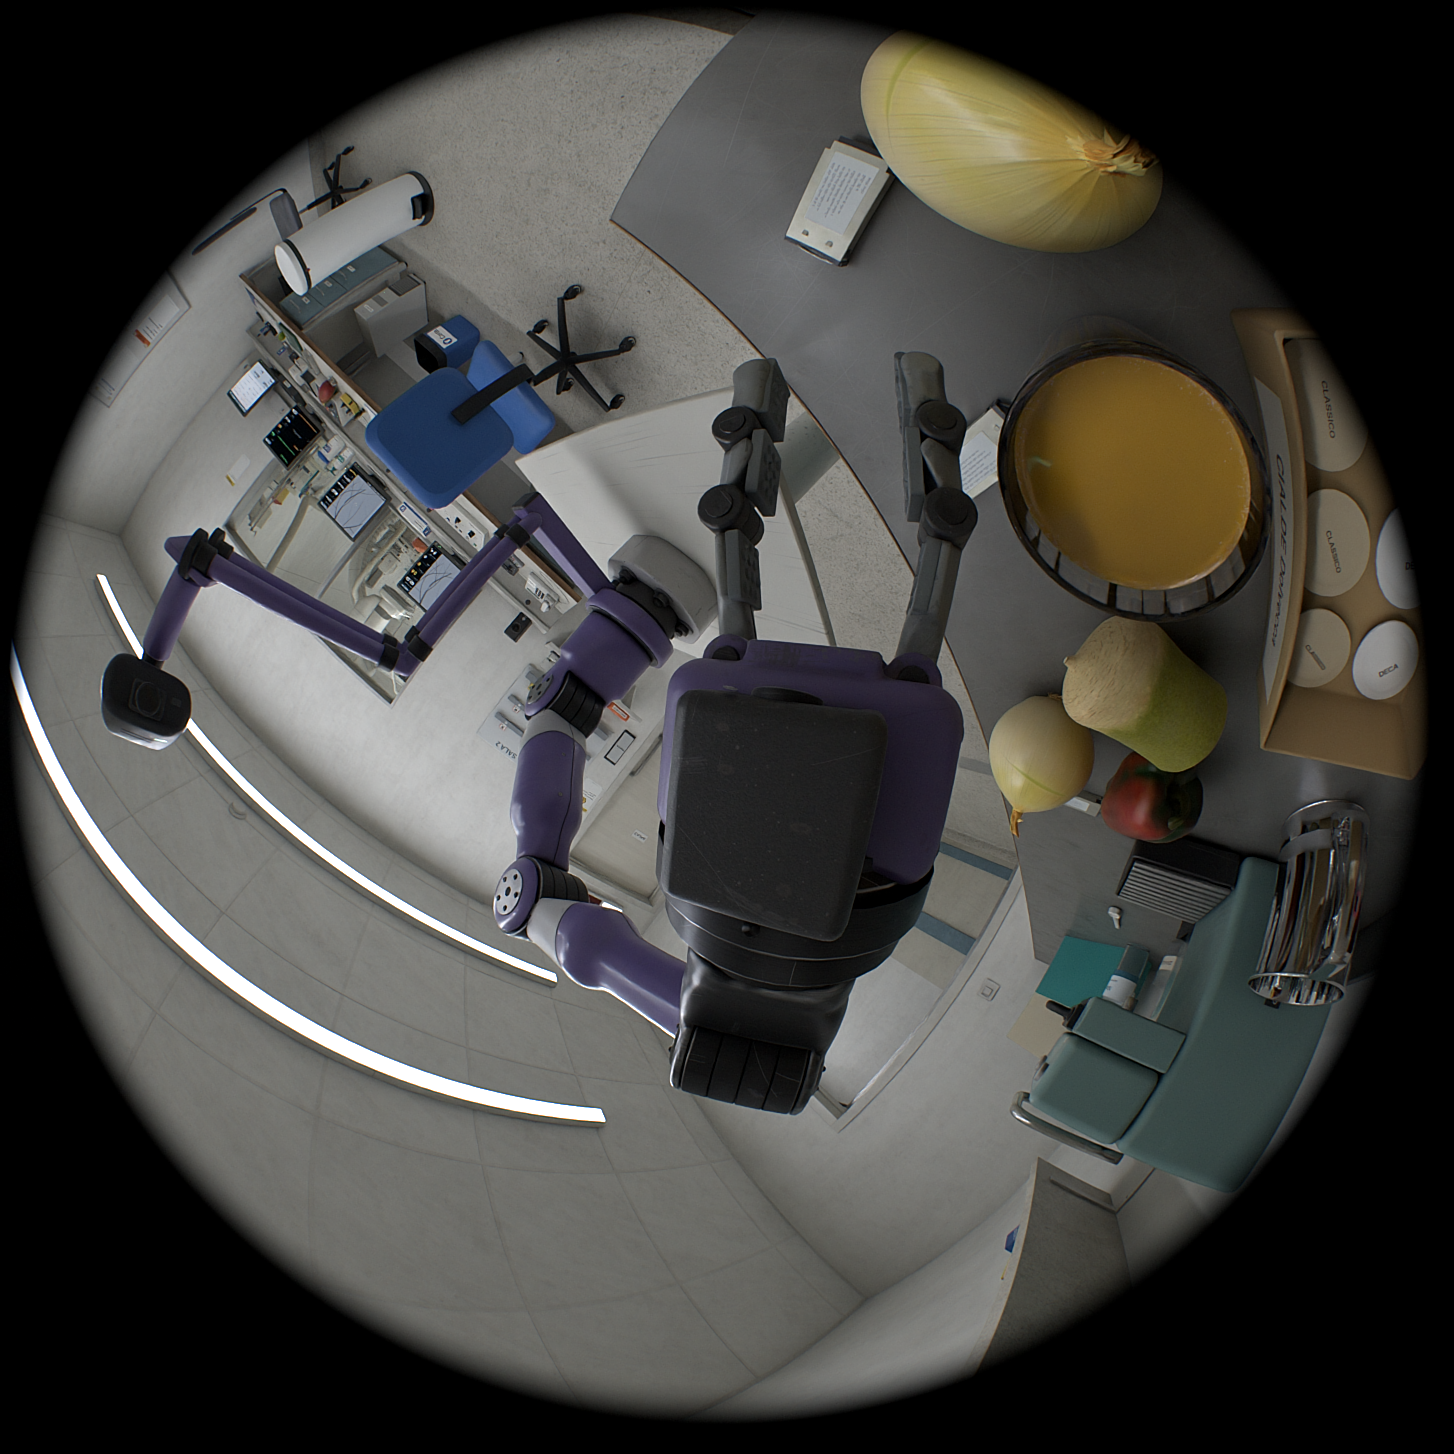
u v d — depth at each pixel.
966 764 2.183
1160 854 0.205
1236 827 0.131
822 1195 0.891
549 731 0.365
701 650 0.650
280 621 1.409
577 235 0.616
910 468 0.073
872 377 0.150
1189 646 0.119
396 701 1.917
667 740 0.086
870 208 0.061
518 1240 0.346
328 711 1.678
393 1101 0.599
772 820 0.054
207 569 0.105
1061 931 0.663
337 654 1.683
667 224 0.104
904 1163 0.851
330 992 0.783
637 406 1.372
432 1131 0.597
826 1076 2.387
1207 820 0.162
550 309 0.991
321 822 1.515
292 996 0.608
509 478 1.937
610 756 2.661
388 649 0.268
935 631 0.078
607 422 0.284
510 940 2.171
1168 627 0.126
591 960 0.192
